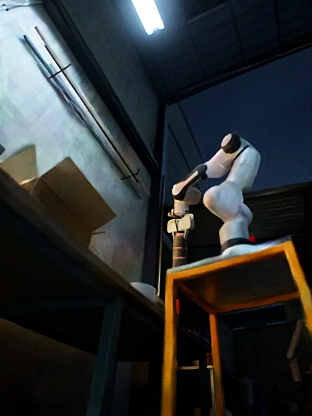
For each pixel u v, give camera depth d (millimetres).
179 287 757
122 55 3820
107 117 2687
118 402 1553
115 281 704
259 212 2958
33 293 830
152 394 1707
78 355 1380
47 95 1785
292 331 5516
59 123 1849
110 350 629
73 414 1205
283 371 5048
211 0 4332
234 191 963
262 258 616
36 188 710
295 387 4758
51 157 1671
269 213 2953
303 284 509
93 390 563
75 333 1210
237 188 969
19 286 795
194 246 3782
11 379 980
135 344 1298
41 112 1677
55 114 1827
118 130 2874
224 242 864
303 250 3418
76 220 857
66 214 814
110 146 2572
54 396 1141
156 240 2667
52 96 1841
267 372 5174
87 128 2228
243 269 706
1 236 569
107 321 690
